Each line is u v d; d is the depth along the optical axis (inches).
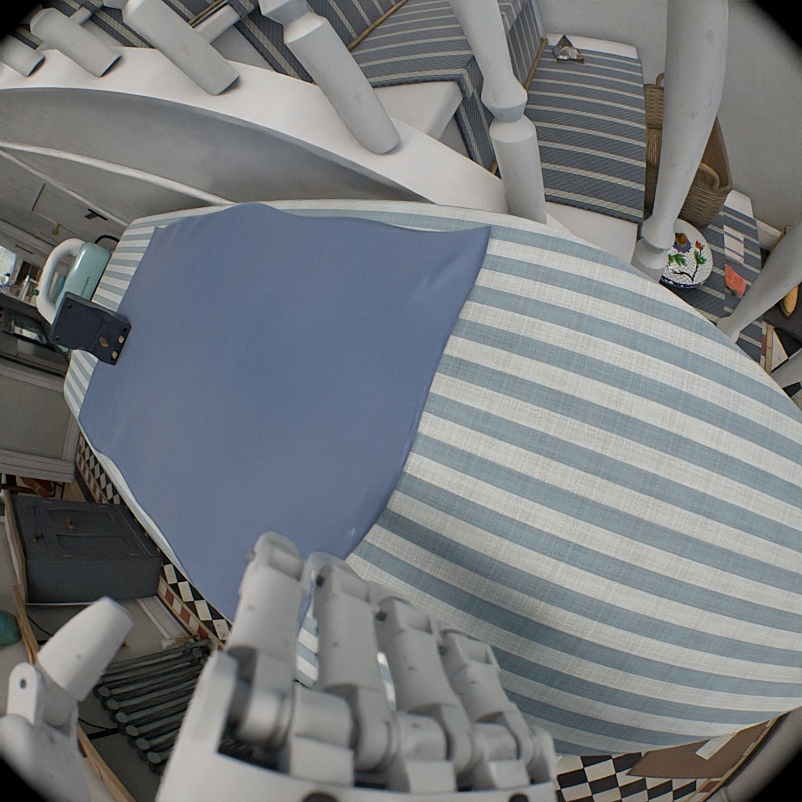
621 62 17.33
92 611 1.99
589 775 24.42
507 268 8.30
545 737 2.15
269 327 10.81
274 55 12.52
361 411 8.95
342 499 8.62
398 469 8.23
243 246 12.44
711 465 5.63
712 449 5.68
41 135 9.44
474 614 6.94
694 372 6.14
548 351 7.56
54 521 45.55
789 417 4.83
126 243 19.05
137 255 17.32
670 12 1.98
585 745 4.95
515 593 6.74
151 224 17.66
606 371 6.98
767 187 21.32
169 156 12.27
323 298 10.20
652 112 21.24
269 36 11.48
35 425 72.53
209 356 11.75
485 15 4.00
